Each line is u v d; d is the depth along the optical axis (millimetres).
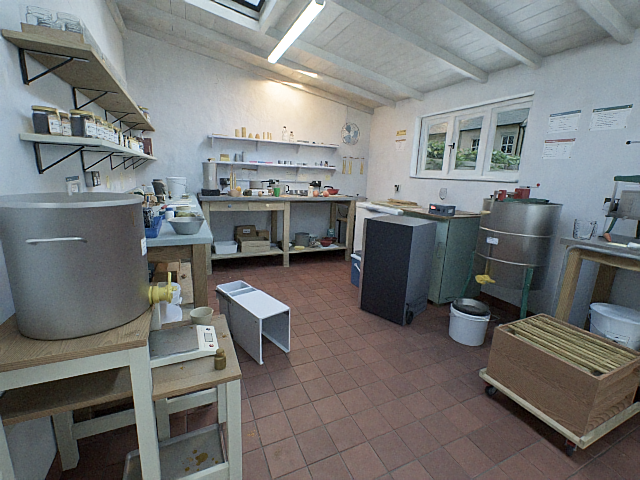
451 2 1901
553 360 1362
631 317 1739
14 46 1019
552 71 2314
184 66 3382
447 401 1621
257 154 3934
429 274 2627
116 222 817
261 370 1808
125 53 3136
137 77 3222
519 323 1670
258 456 1264
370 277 2552
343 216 4673
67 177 1406
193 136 3570
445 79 3073
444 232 2619
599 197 2091
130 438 1322
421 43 2413
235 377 959
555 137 2319
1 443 747
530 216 2004
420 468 1242
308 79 3779
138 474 1167
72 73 1309
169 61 3313
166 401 1286
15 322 864
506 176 2816
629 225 1958
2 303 871
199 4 2420
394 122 4052
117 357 807
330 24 2467
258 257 4147
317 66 3338
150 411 866
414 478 1200
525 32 2114
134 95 3244
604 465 1290
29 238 720
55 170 1286
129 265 869
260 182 3691
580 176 2185
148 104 3315
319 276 3492
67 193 851
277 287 3108
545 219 1997
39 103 1178
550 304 2415
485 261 2239
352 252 4325
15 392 848
